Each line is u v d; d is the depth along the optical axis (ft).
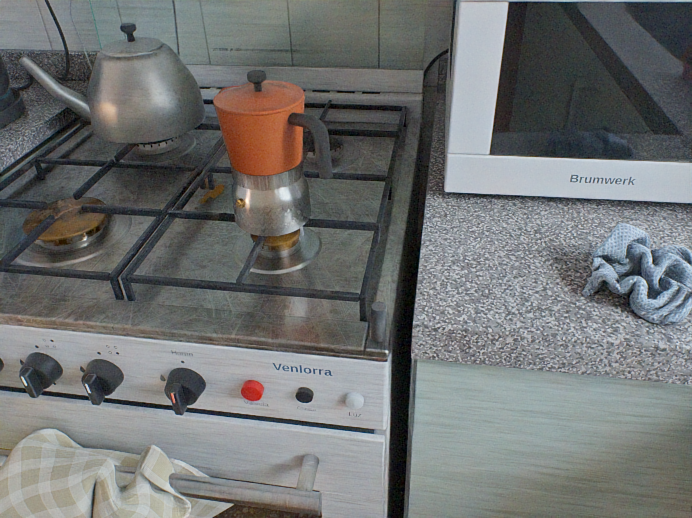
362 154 2.852
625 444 1.884
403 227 2.249
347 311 1.901
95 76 2.649
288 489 1.909
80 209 2.328
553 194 2.090
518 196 2.204
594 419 1.839
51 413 2.136
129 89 2.595
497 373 1.790
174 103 2.682
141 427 2.094
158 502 1.963
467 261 1.875
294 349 1.767
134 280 1.901
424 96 3.251
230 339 1.783
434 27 3.028
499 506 2.197
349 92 3.131
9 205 2.304
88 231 2.234
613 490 2.031
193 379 1.877
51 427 2.191
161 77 2.641
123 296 1.976
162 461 1.980
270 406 1.944
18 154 2.784
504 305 1.694
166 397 2.008
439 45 3.077
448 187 2.135
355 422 1.920
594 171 2.017
